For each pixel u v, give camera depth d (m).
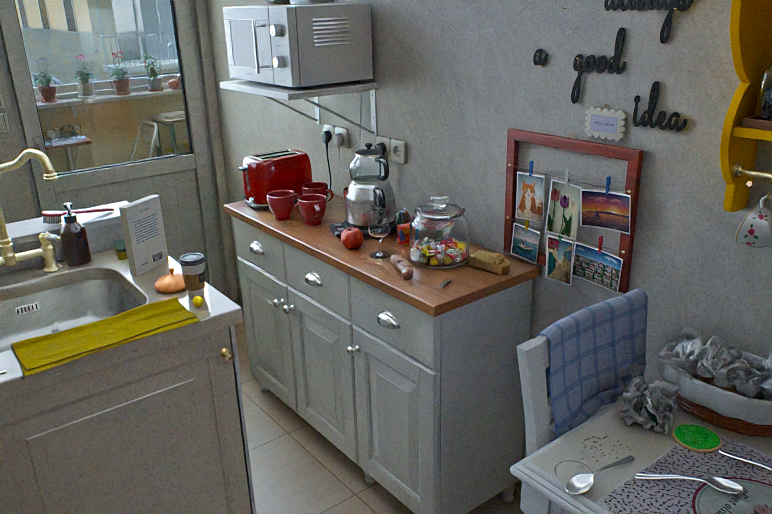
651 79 1.572
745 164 1.406
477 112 2.039
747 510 1.185
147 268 1.921
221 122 3.505
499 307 1.942
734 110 1.324
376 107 2.429
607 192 1.708
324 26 2.188
